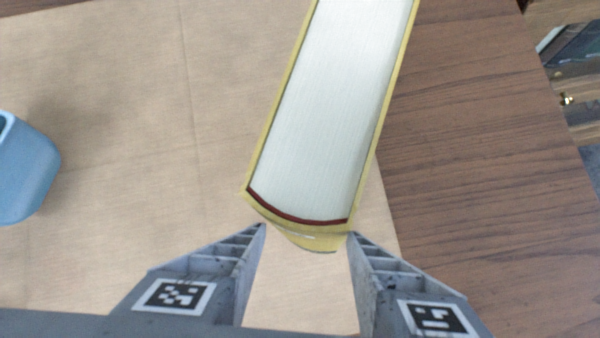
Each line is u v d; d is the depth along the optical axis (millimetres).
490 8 397
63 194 359
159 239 344
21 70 397
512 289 323
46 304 333
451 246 335
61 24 410
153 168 362
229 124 371
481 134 361
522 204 342
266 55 389
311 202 150
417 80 379
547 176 348
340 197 150
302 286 327
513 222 338
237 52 391
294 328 319
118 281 335
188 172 359
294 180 153
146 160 364
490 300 322
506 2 398
